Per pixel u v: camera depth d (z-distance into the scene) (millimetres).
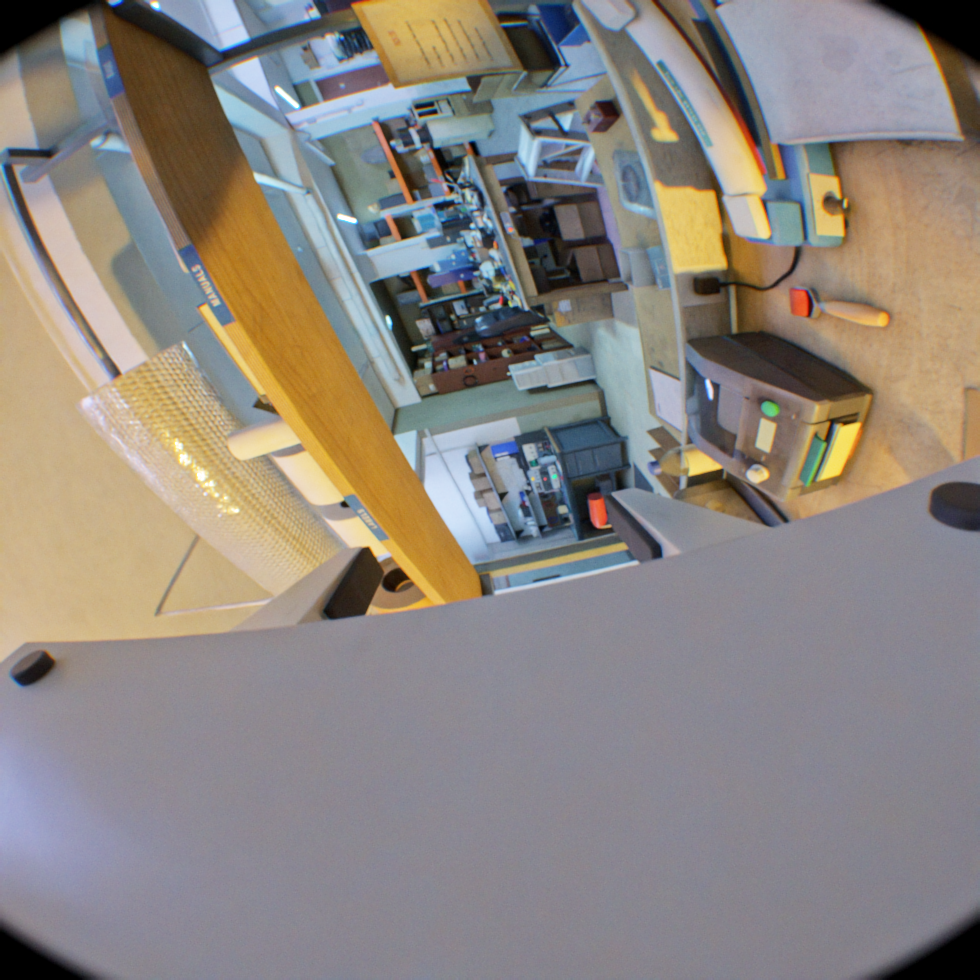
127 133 136
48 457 935
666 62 154
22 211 226
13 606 673
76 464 1055
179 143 195
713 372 487
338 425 488
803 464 441
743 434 498
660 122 336
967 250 146
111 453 1232
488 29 200
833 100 109
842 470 465
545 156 1432
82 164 591
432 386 5977
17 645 632
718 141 224
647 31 120
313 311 499
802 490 487
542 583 2868
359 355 5080
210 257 269
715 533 61
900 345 294
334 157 4802
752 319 552
